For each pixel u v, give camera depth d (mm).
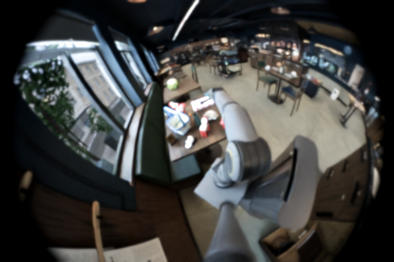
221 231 77
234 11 1423
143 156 696
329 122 632
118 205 294
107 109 649
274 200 107
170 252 280
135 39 1603
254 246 356
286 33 1214
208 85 2928
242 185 450
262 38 3966
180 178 849
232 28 4661
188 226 759
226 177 256
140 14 740
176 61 6822
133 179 522
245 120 179
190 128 818
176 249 344
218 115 819
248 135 162
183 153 680
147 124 1012
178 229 589
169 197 865
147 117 1086
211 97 382
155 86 2103
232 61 2598
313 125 898
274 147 1108
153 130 1077
